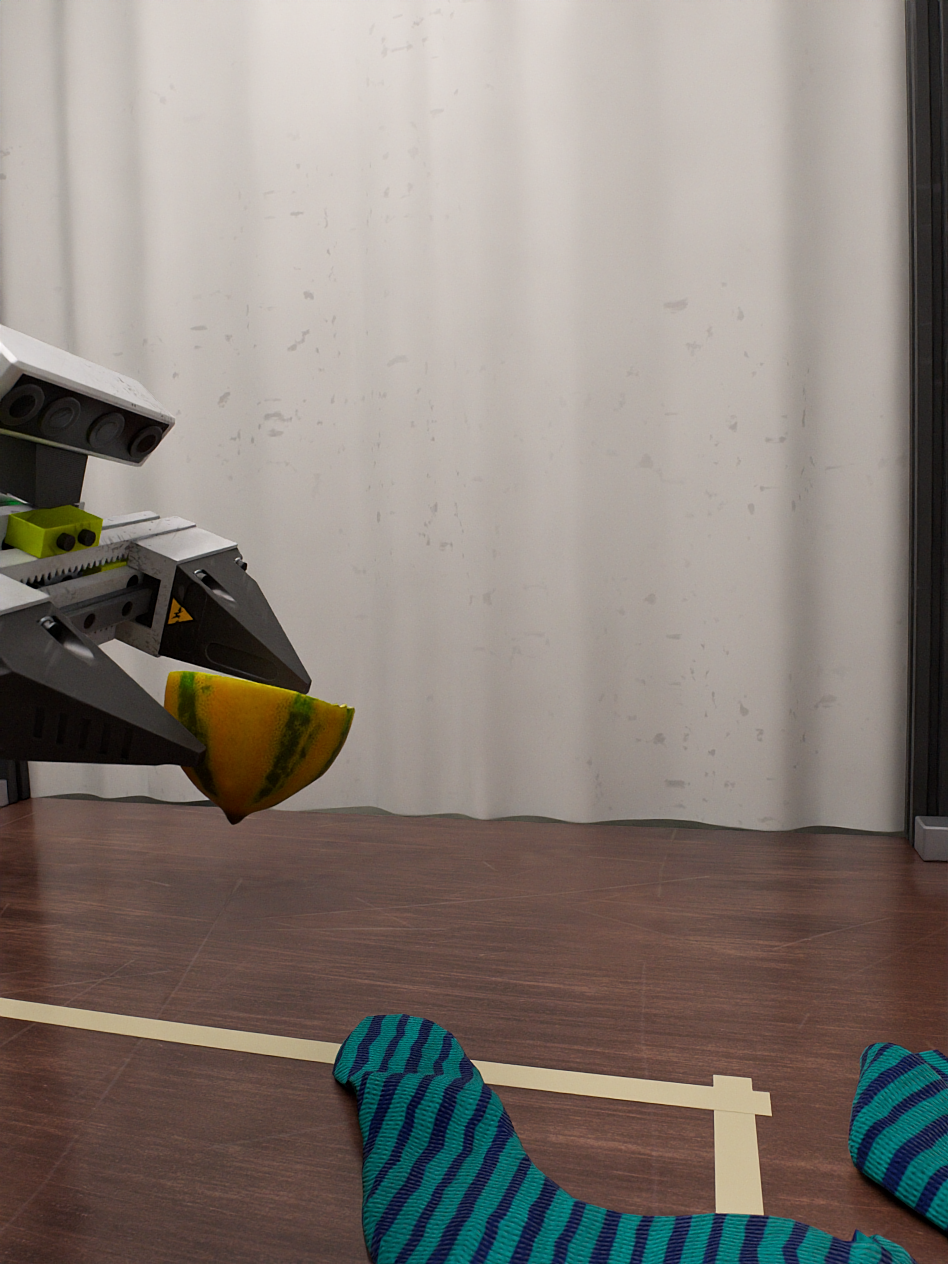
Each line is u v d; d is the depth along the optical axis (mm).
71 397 279
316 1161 346
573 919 574
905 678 715
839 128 691
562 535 765
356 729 848
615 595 766
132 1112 379
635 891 618
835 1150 341
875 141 680
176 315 846
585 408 749
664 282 738
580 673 770
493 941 545
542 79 738
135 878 672
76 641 257
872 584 713
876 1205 310
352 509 828
